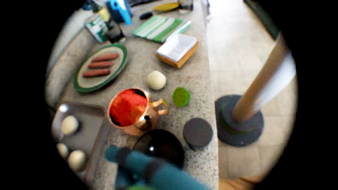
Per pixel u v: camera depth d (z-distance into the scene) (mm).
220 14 2165
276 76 425
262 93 547
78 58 508
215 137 243
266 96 545
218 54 1588
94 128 313
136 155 91
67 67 453
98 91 389
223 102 1165
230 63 1465
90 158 220
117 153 97
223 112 1021
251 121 927
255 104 645
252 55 1464
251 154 908
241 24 1872
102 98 368
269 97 545
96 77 425
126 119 277
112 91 374
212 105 282
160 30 496
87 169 208
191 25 488
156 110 234
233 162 912
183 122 274
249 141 928
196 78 334
